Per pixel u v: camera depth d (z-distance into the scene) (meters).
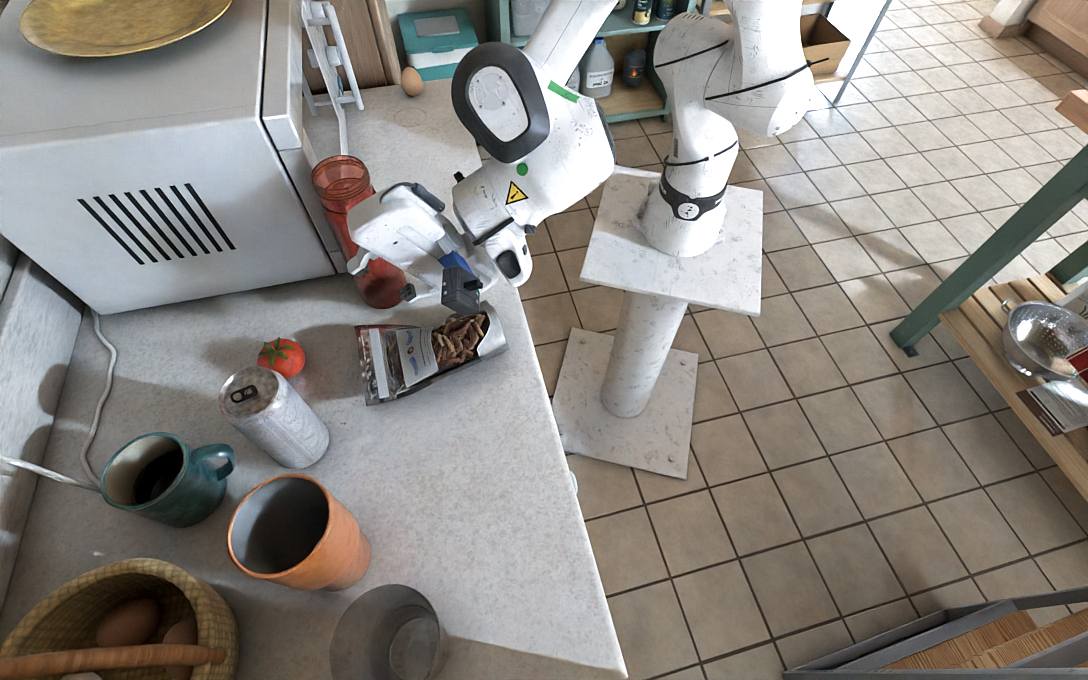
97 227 0.620
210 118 0.558
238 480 0.627
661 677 1.296
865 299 1.959
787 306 1.933
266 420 0.524
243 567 0.424
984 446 1.648
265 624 0.546
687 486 1.557
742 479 1.574
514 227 0.559
